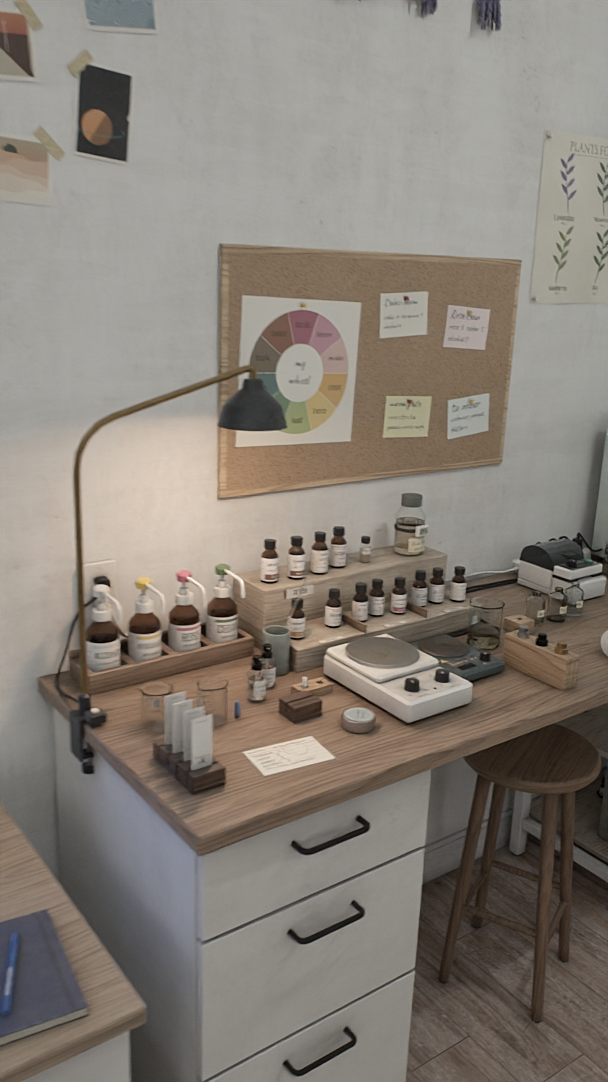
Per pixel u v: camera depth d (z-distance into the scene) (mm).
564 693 1770
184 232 1722
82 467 1721
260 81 1736
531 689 1782
